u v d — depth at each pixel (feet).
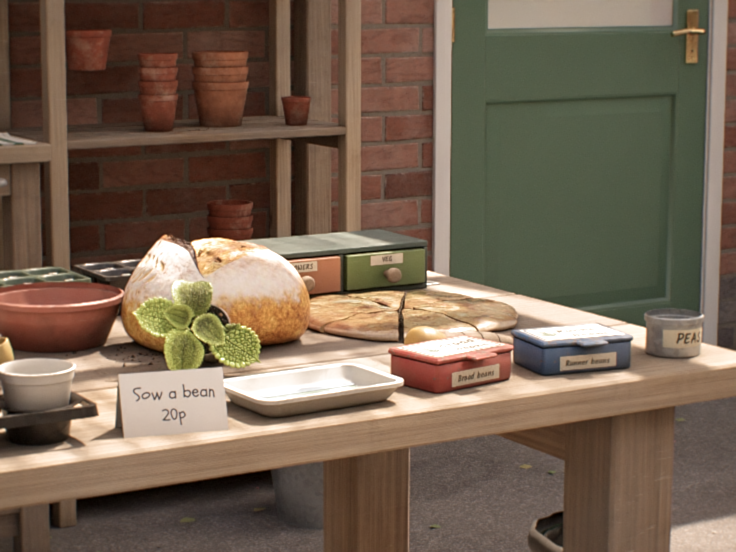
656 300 17.633
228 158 15.047
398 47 15.729
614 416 6.640
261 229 15.297
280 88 14.875
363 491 8.299
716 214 17.772
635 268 17.431
